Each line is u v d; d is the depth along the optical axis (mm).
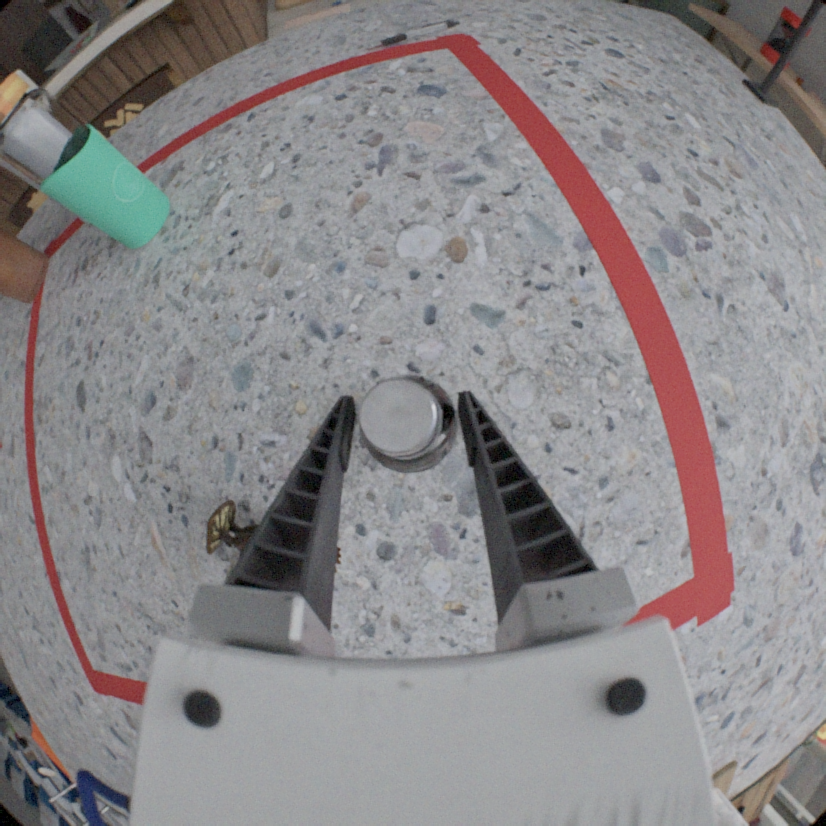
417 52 277
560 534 77
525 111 249
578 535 204
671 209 223
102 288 277
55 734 216
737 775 126
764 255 208
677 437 203
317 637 66
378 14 305
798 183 210
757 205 214
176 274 262
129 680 219
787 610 165
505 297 228
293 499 94
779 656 157
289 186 260
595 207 230
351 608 212
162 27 259
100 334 268
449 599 207
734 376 202
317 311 240
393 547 215
